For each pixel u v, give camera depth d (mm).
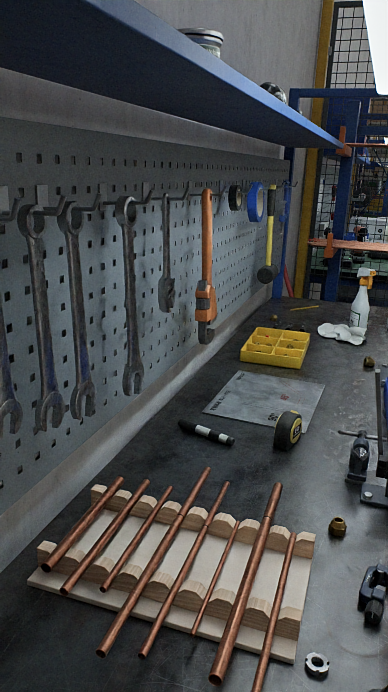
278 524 861
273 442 1097
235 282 1619
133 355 841
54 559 702
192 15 1154
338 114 2916
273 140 1724
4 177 584
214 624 656
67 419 785
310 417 1234
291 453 1080
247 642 633
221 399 1310
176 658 619
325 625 673
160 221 1009
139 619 670
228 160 1371
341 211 2791
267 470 1015
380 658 630
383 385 1433
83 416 830
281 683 594
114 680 589
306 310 2201
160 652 625
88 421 848
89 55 487
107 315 858
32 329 672
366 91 2044
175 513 824
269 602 693
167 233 929
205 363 1628
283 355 1606
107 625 659
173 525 781
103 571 701
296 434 1100
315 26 2636
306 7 2350
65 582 668
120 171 832
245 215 1619
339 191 2766
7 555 783
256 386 1398
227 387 1383
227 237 1464
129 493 859
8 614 669
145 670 602
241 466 1024
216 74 573
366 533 849
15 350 645
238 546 793
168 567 746
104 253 820
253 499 923
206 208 1115
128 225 776
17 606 681
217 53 789
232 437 1134
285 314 2126
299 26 2263
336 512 898
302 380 1460
